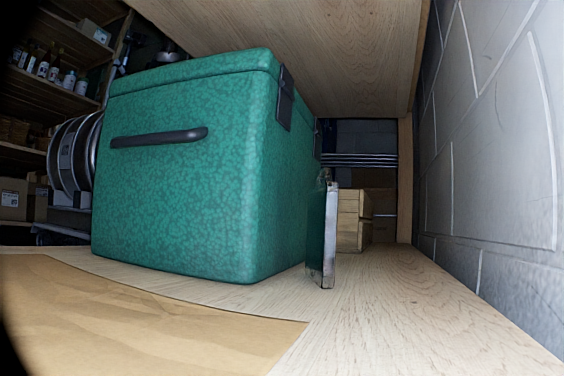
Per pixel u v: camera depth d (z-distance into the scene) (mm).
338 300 294
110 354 114
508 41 280
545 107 219
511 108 302
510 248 314
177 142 338
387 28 679
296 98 483
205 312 219
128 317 172
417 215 1385
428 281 397
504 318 208
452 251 622
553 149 213
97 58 1631
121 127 384
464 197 543
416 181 1472
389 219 1814
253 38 747
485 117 404
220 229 340
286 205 453
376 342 182
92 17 1594
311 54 839
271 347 166
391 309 262
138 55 3764
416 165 1481
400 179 1329
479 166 447
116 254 367
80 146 924
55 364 82
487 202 405
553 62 188
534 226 249
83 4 1395
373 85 1033
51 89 1193
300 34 732
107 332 138
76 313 149
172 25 641
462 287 347
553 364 111
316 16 649
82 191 932
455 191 621
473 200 481
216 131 351
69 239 873
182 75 372
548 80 208
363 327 213
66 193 1037
